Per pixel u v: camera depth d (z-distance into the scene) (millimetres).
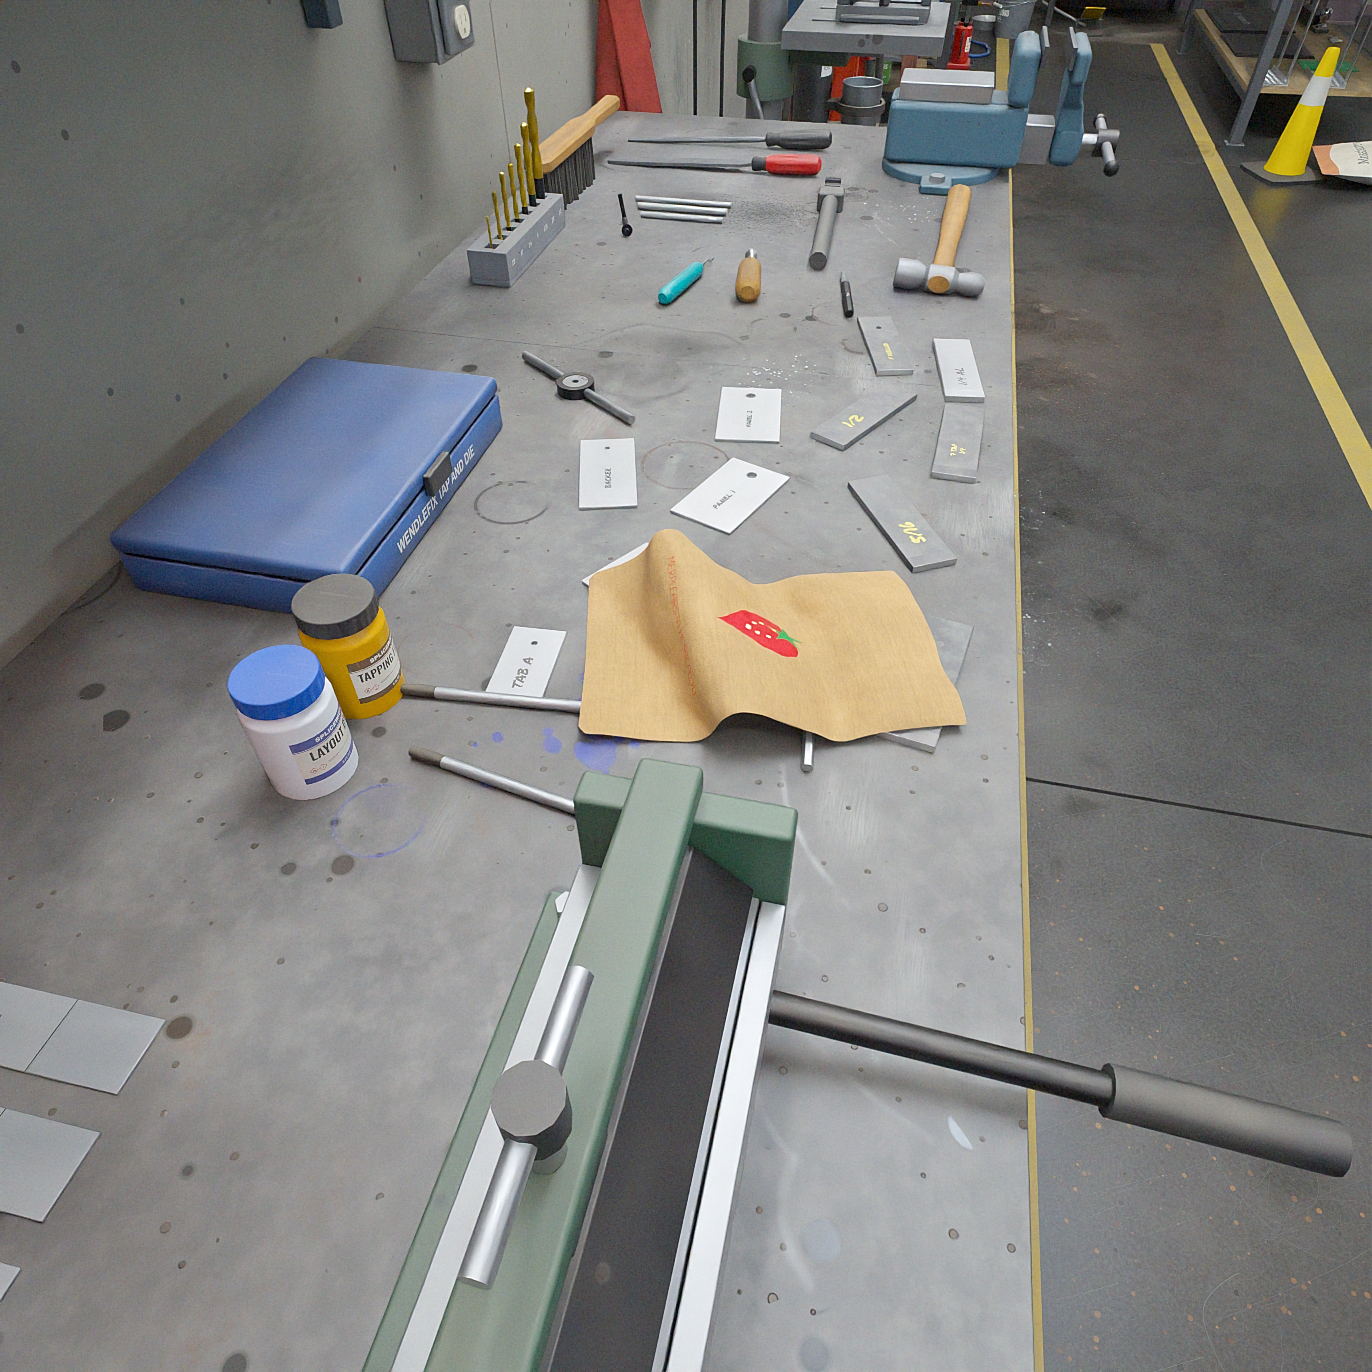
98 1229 416
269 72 896
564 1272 288
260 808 579
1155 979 1467
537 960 492
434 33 1063
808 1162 434
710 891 419
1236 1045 1393
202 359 866
